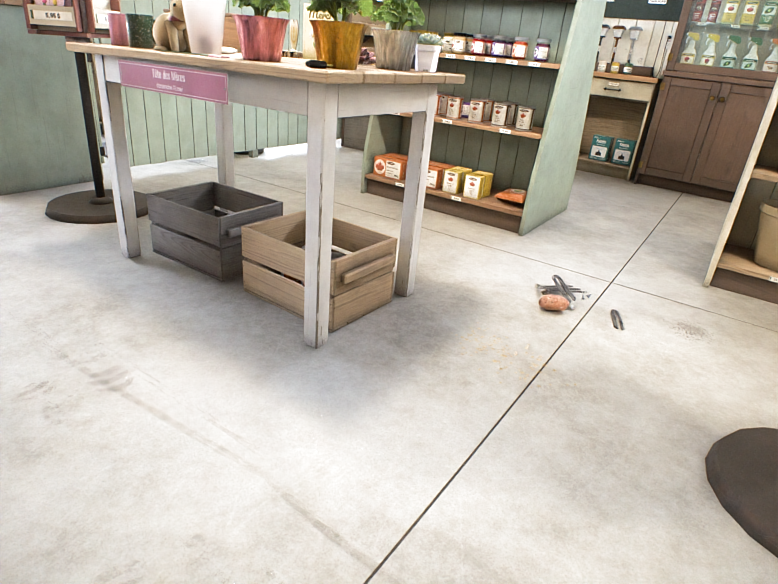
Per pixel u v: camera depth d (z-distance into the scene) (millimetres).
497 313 1823
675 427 1313
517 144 2873
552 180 2774
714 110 3659
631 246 2647
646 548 968
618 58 4279
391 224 2642
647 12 4040
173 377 1333
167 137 3189
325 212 1344
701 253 2644
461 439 1210
